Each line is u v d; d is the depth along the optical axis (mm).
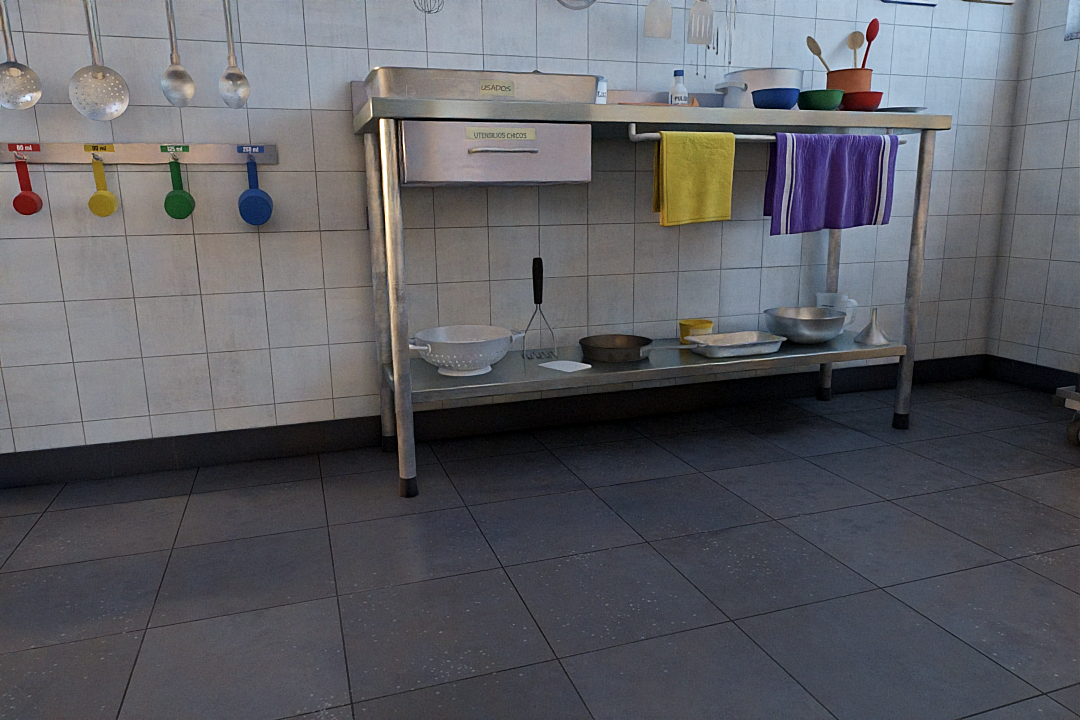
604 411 2280
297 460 1971
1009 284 2637
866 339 2139
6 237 1700
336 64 1850
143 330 1830
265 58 1797
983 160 2567
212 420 1924
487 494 1724
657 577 1336
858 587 1292
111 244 1771
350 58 1857
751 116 1779
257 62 1793
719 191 1723
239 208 1775
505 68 1984
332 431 2023
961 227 2595
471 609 1239
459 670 1078
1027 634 1147
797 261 2405
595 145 2108
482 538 1500
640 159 2160
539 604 1252
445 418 2120
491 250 2072
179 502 1703
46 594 1306
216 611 1244
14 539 1525
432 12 1897
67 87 1680
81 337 1790
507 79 1622
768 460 1922
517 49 1984
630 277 2225
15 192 1689
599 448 2033
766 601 1251
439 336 1956
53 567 1404
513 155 1615
